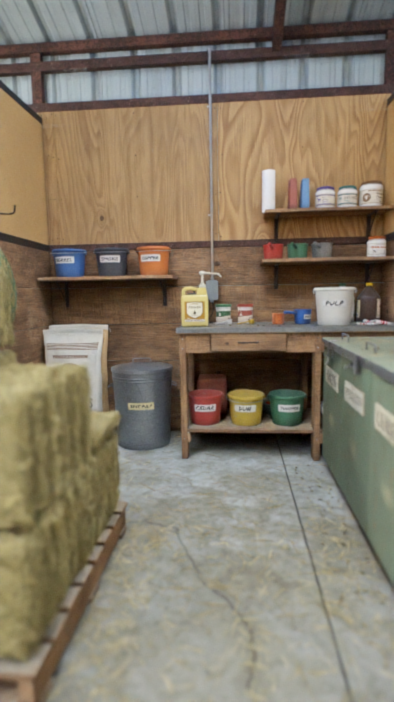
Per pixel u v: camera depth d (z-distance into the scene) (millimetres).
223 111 3184
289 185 3065
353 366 1913
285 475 2599
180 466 2765
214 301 3357
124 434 3089
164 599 1549
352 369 2004
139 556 1810
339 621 1431
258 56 3119
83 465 1569
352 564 1732
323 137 3149
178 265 3345
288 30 3078
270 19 3037
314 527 2012
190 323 2861
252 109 3166
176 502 2281
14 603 1109
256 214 3252
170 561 1772
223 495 2351
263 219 3252
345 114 3119
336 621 1431
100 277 3127
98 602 1540
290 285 3294
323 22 3057
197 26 3094
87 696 1177
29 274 3079
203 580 1650
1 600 1106
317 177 3186
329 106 3121
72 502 1415
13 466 1073
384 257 2909
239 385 3419
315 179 3188
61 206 3365
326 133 3145
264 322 3219
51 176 3343
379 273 3230
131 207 3322
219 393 3058
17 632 1111
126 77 3267
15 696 1160
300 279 3282
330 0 2902
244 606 1504
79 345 3163
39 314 3232
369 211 3040
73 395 1428
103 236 3366
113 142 3275
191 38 3137
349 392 2036
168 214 3306
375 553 1802
